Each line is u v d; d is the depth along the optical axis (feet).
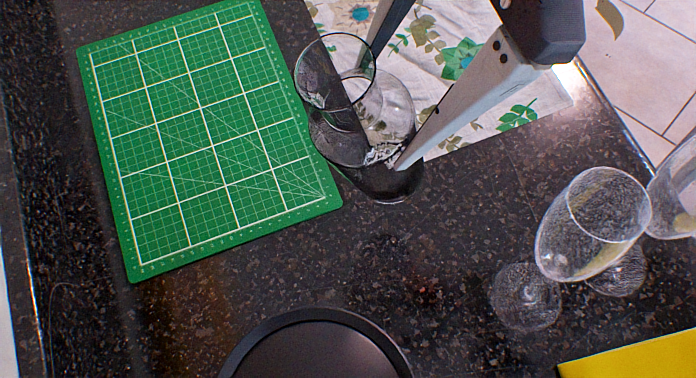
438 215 1.979
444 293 1.871
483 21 2.296
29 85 2.130
